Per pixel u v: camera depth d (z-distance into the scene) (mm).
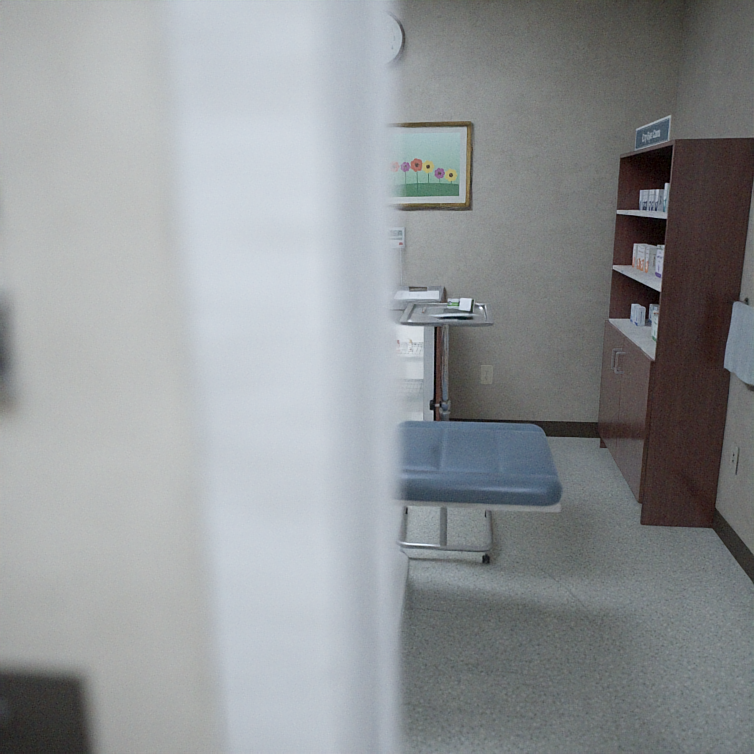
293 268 264
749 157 2658
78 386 301
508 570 2707
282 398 277
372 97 303
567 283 3985
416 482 1990
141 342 293
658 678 2092
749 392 2674
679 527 3042
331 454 281
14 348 301
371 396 336
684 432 2944
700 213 2728
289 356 272
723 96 3008
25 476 315
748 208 2702
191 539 313
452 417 4262
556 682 2080
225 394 280
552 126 3793
